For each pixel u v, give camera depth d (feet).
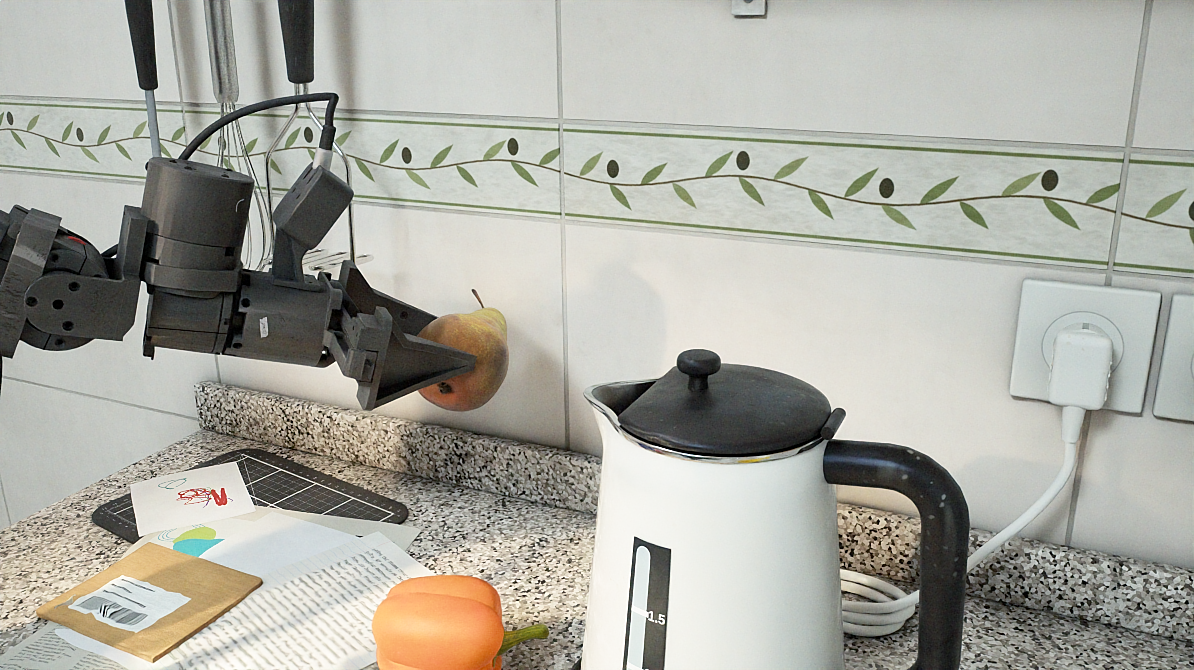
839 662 1.886
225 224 2.035
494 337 2.354
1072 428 2.206
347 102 2.923
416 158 2.879
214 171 2.073
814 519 1.746
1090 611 2.385
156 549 2.719
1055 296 2.242
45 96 3.442
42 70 3.411
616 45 2.531
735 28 2.395
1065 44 2.114
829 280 2.479
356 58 2.866
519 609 2.482
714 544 1.696
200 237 2.010
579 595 2.536
